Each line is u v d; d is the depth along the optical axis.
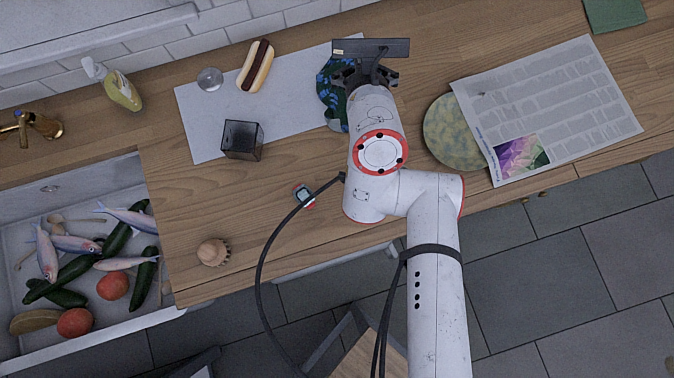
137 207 1.239
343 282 1.866
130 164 1.126
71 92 1.067
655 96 1.067
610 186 1.952
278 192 1.018
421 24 1.106
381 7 1.116
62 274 1.174
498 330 1.827
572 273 1.875
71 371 1.794
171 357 1.805
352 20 1.108
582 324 1.836
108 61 1.004
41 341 1.201
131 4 0.902
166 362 1.801
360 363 0.964
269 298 1.852
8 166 1.030
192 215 1.007
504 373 1.794
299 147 1.040
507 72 1.079
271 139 1.042
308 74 1.076
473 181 1.024
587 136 1.046
